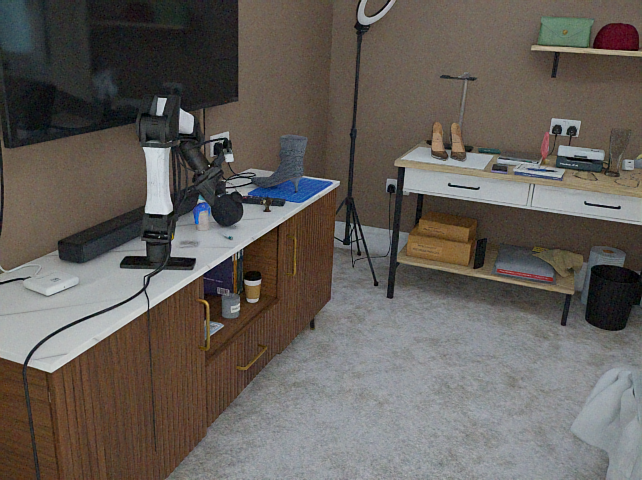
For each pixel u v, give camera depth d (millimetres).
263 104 2897
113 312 1424
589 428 2017
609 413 1958
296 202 2334
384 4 3405
